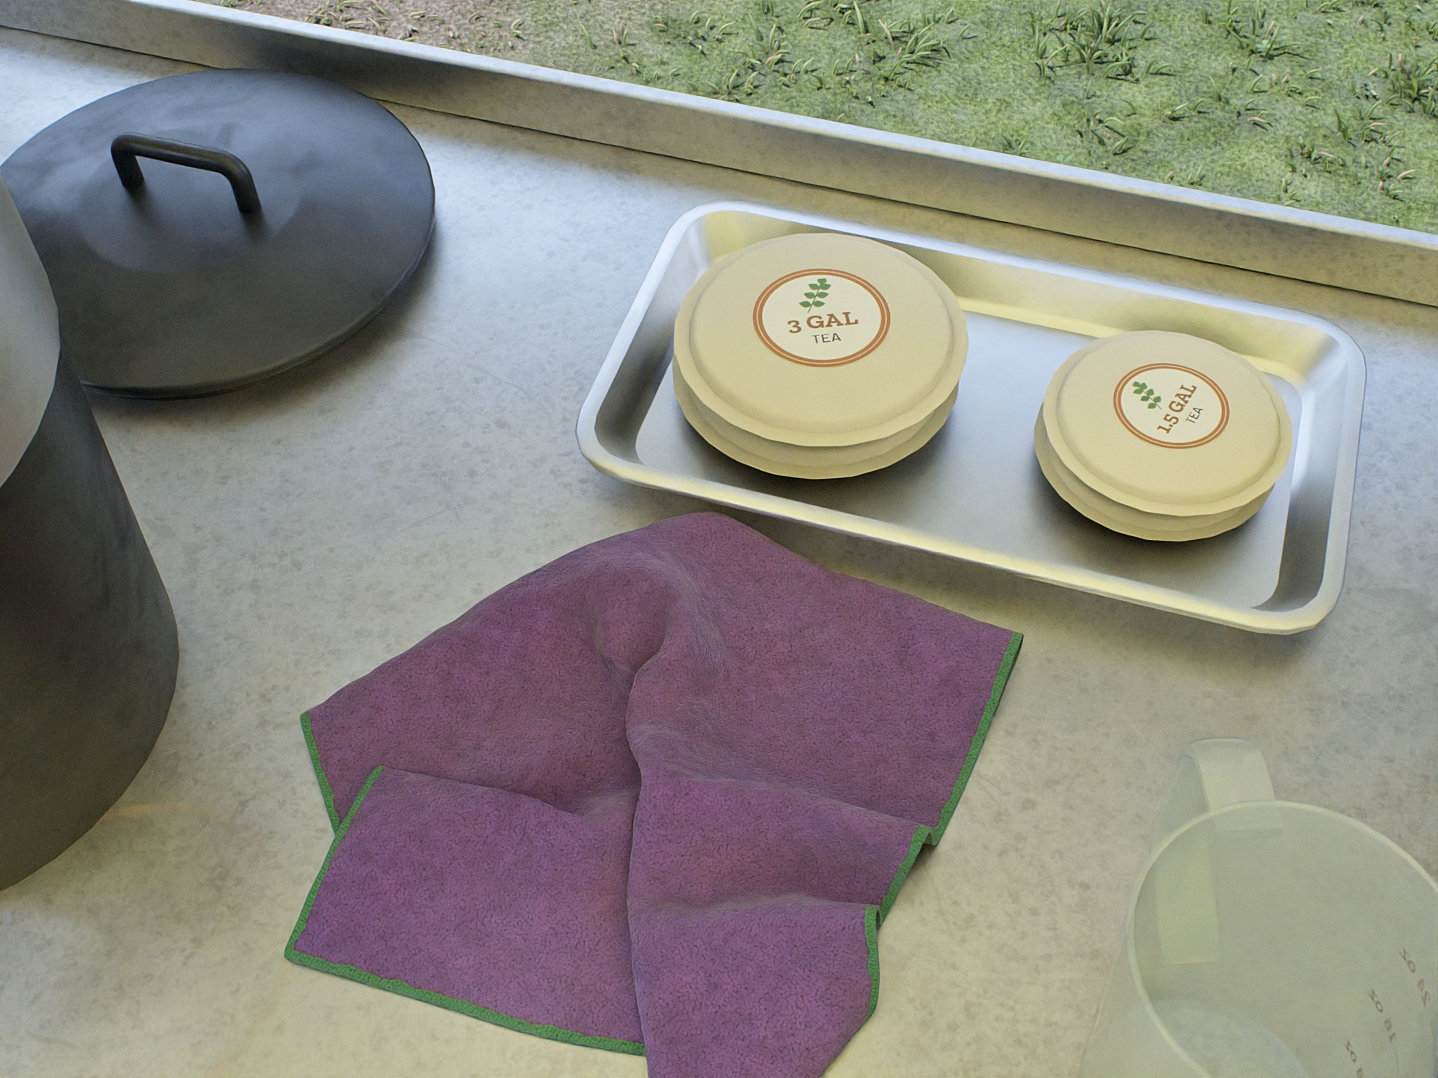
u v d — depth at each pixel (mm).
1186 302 858
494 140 983
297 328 859
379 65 984
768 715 738
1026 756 725
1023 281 877
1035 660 755
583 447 804
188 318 858
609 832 682
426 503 817
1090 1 2344
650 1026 641
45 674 640
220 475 830
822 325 812
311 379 868
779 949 648
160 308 860
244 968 672
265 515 814
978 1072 641
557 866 684
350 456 836
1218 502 765
